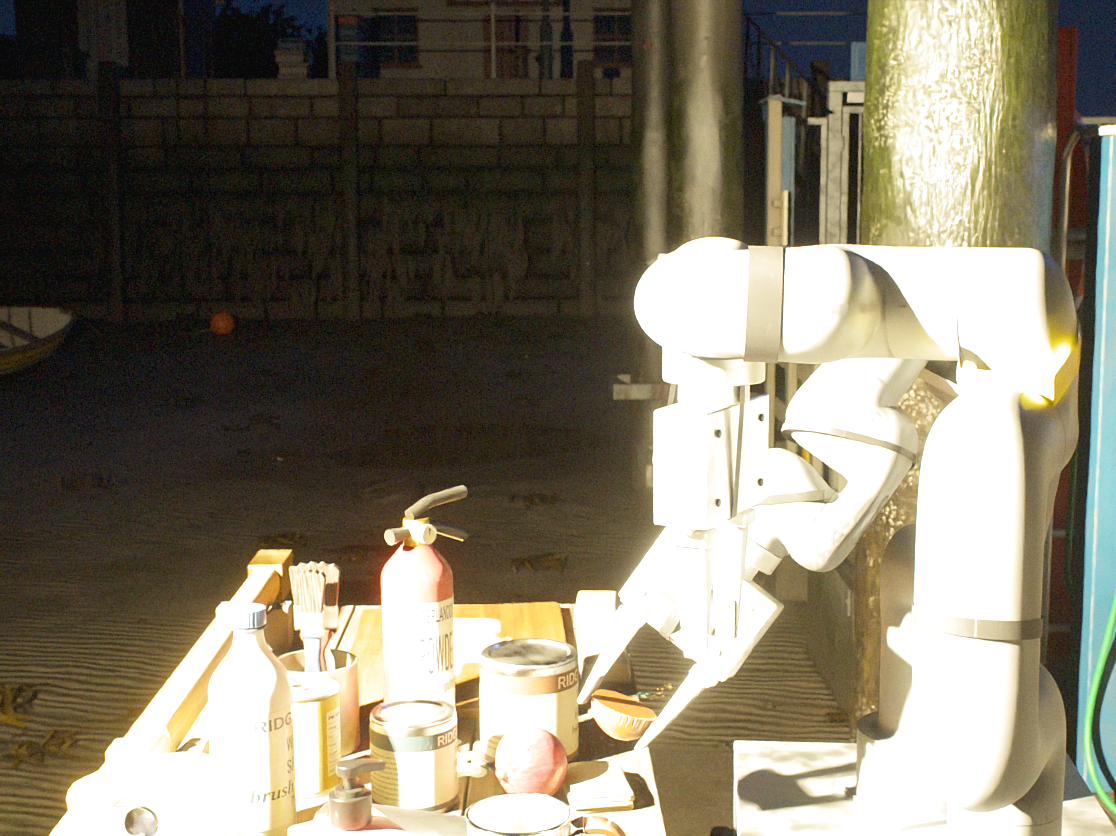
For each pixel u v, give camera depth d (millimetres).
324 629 1785
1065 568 3985
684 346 1102
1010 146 3296
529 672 1688
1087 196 4064
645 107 12101
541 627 2233
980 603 968
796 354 1070
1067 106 3982
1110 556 3660
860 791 1561
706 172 8481
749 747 1726
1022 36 3274
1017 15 3264
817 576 7874
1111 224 3554
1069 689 3830
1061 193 3954
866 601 3556
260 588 2157
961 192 3299
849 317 1049
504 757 1605
